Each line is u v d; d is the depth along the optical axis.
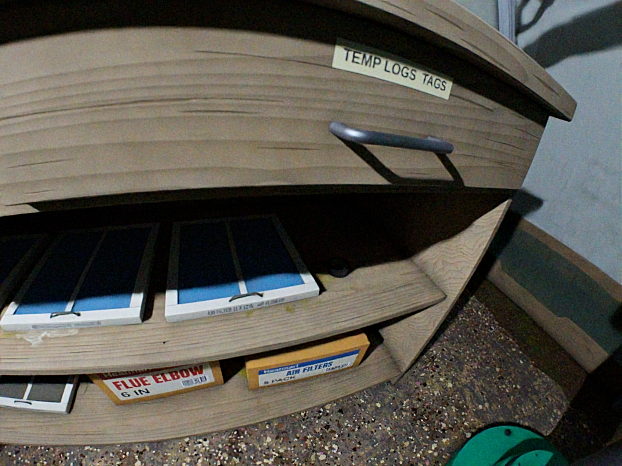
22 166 0.117
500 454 0.481
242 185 0.191
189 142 0.159
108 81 0.119
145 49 0.118
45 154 0.122
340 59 0.162
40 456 0.343
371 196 0.798
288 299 0.466
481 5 0.682
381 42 0.164
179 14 0.114
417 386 0.732
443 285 0.545
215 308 0.409
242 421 0.524
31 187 0.126
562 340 0.860
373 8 0.130
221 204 0.766
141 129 0.142
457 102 0.216
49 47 0.092
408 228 0.650
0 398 0.348
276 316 0.438
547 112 0.277
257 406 0.563
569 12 0.492
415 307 0.499
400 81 0.186
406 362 0.673
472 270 0.473
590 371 0.709
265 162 0.187
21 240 0.446
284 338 0.400
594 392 0.629
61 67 0.101
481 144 0.260
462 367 0.797
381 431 0.601
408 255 0.657
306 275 0.514
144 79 0.127
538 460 0.385
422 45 0.174
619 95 0.477
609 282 0.661
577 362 0.779
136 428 0.446
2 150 0.105
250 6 0.125
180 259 0.504
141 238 0.543
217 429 0.495
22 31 0.079
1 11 0.066
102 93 0.121
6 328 0.270
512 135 0.273
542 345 0.871
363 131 0.165
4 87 0.089
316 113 0.180
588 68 0.539
